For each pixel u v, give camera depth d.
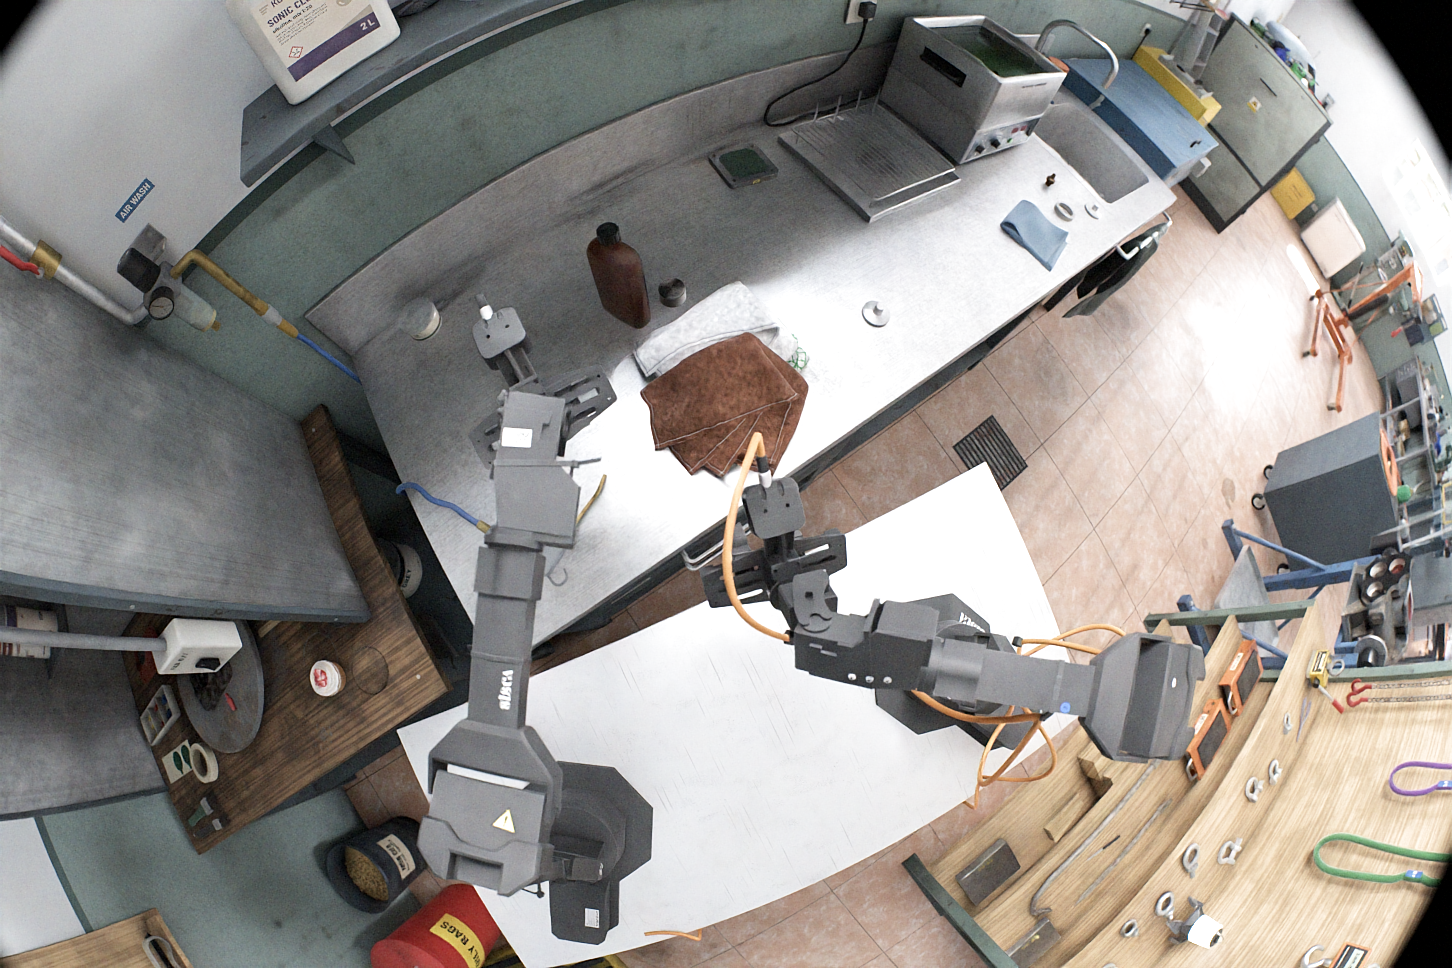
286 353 0.716
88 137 0.148
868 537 0.742
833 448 0.992
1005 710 0.635
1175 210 1.996
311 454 0.858
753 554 0.492
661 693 0.703
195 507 0.466
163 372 0.467
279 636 0.788
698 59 0.693
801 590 0.439
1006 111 0.754
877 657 0.370
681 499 0.769
